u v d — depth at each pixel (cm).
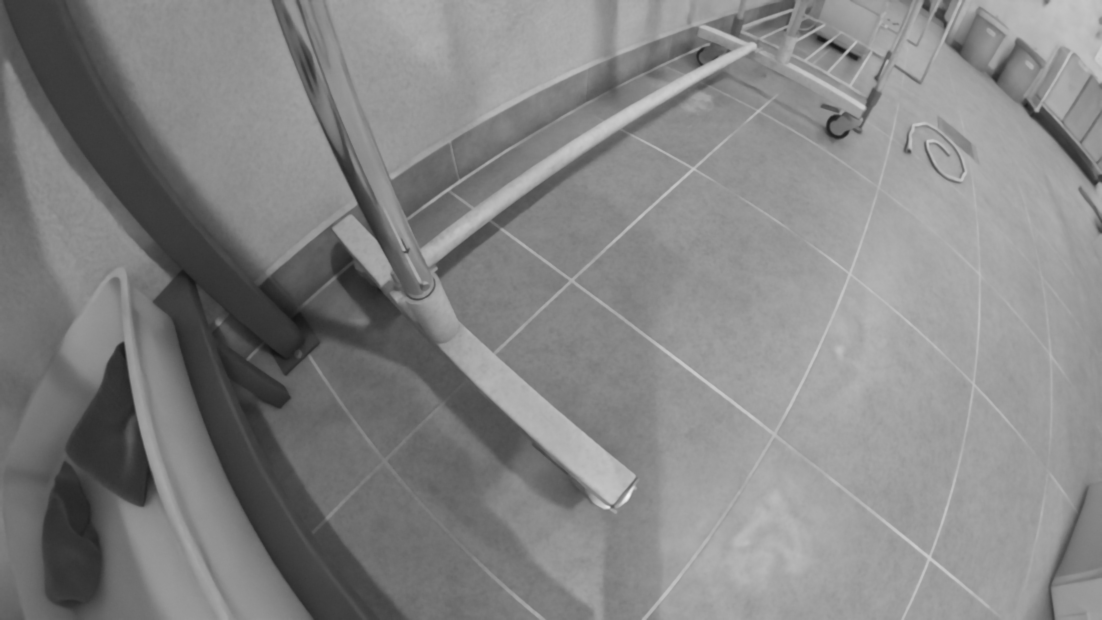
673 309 50.9
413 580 33.5
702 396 45.1
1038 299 56.8
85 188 15.8
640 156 66.2
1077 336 51.7
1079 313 56.1
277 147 34.1
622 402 44.6
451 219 57.5
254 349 44.9
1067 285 61.4
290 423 40.8
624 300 51.3
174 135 22.7
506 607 32.9
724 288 52.9
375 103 41.4
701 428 43.2
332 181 43.4
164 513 16.5
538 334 48.5
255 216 36.5
